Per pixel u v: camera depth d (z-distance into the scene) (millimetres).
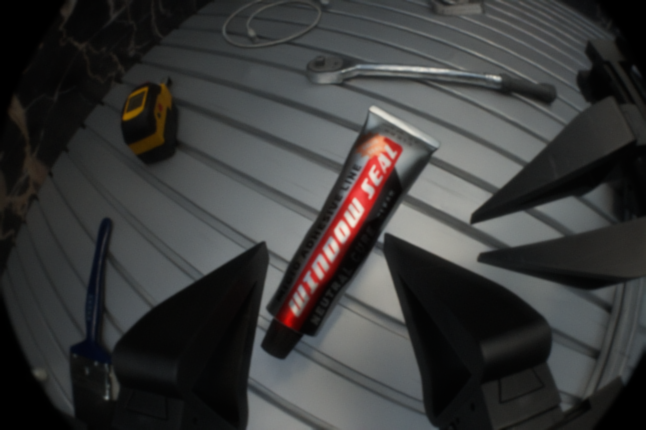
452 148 284
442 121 302
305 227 263
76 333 231
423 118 301
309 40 371
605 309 210
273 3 437
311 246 114
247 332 96
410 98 313
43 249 279
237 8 442
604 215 244
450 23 377
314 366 216
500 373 51
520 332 53
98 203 296
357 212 116
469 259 240
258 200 277
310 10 410
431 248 247
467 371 82
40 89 258
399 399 209
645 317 182
